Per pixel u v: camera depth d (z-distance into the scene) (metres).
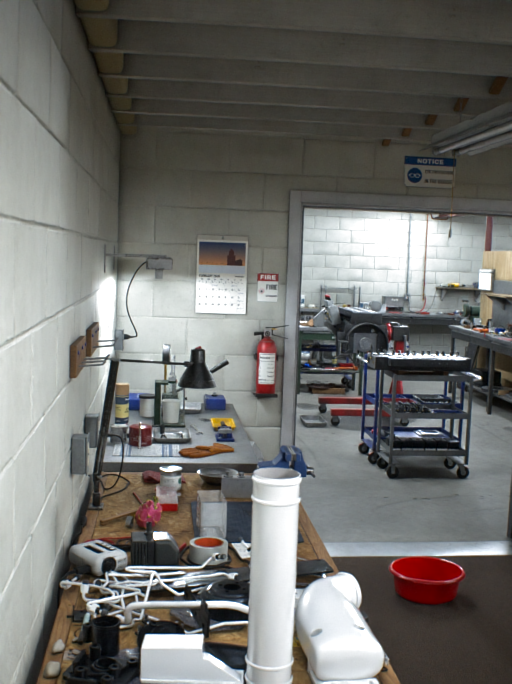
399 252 14.099
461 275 14.248
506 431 9.026
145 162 4.736
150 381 4.864
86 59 2.635
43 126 1.791
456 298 14.278
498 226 14.229
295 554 1.644
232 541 2.515
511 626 4.139
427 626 4.117
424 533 5.546
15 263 1.478
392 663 3.722
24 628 1.657
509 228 14.254
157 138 4.730
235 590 2.011
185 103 3.911
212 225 4.810
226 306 4.853
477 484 6.820
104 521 2.627
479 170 4.937
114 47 2.682
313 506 6.075
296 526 1.638
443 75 3.207
